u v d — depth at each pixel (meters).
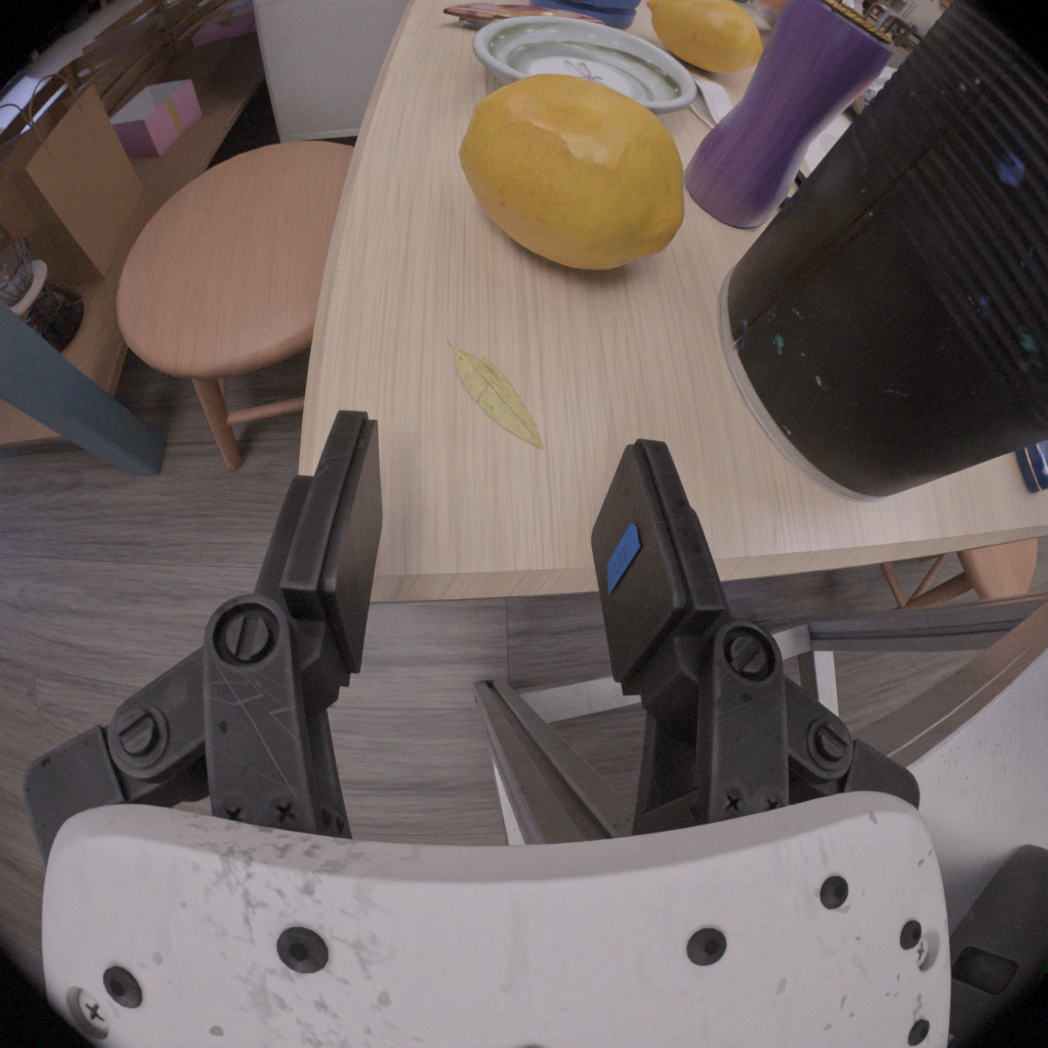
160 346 0.323
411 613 0.608
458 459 0.116
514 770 0.233
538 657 0.624
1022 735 0.136
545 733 0.301
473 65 0.155
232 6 0.522
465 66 0.154
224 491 0.592
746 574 0.129
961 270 0.057
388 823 0.543
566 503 0.119
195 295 0.339
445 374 0.120
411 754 0.570
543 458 0.120
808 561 0.131
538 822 0.164
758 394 0.128
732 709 0.059
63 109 0.254
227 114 0.550
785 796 0.051
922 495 0.144
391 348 0.119
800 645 0.544
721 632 0.067
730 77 0.194
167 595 0.548
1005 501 0.159
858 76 0.075
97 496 0.548
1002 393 0.065
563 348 0.127
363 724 0.567
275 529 0.071
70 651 0.492
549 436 0.121
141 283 0.330
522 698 0.477
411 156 0.135
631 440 0.125
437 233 0.129
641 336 0.133
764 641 0.068
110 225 0.435
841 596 0.727
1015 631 0.206
